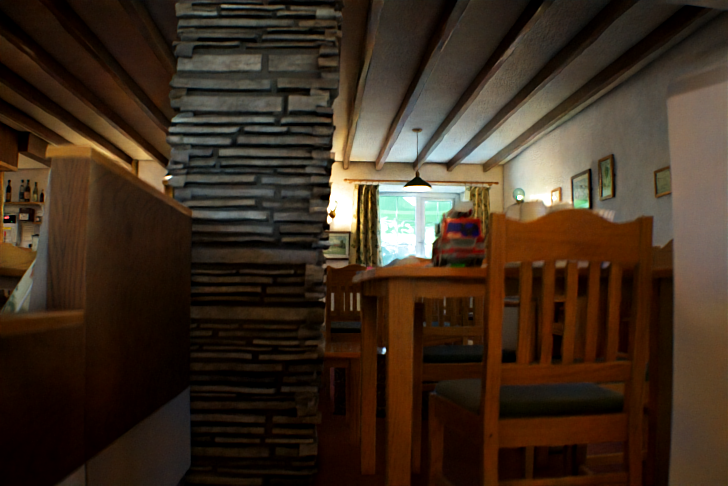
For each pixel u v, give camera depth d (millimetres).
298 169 2417
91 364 1253
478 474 2490
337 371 3794
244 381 2325
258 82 2408
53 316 1064
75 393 1159
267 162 2378
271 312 2365
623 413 1434
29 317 967
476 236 1589
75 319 1169
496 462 1388
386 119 6559
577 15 3895
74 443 1141
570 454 1877
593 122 5762
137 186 1591
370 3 3759
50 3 3458
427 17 4021
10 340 897
